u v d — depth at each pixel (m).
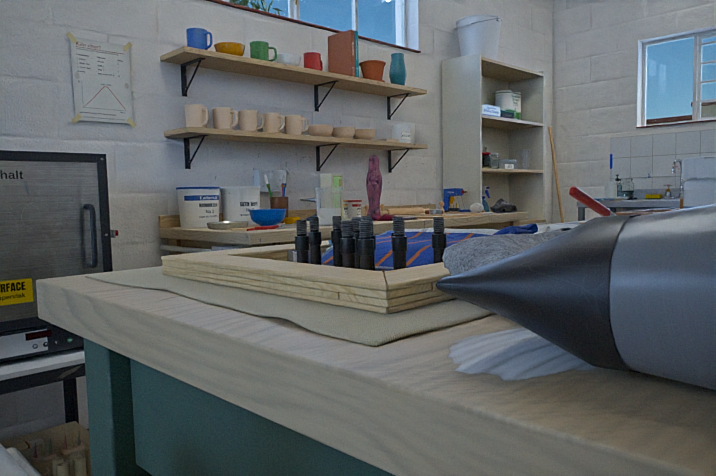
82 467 1.603
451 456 0.207
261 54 2.471
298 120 2.622
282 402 0.279
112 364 0.521
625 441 0.170
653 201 3.594
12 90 1.952
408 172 3.421
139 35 2.249
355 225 0.511
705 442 0.168
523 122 3.771
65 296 0.495
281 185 2.572
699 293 0.180
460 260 0.377
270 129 2.531
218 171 2.524
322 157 2.943
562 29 4.558
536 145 4.011
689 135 3.964
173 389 0.472
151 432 0.508
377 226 2.287
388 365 0.250
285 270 0.429
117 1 2.186
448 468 0.209
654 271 0.193
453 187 3.586
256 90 2.645
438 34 3.574
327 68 2.942
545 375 0.231
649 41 4.195
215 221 2.288
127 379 0.531
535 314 0.223
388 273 0.400
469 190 3.504
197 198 2.228
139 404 0.522
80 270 1.560
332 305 0.385
